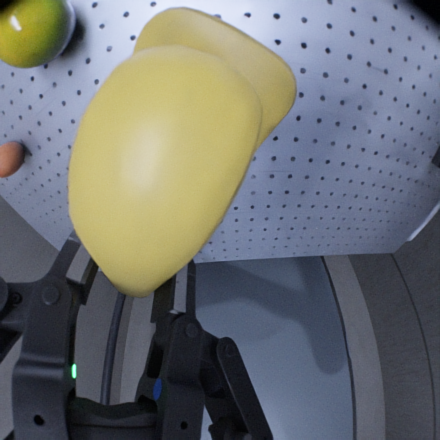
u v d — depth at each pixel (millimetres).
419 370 264
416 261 333
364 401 420
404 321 382
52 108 83
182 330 54
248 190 208
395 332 423
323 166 162
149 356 61
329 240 285
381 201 185
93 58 56
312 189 195
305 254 330
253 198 219
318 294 716
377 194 176
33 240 310
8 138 83
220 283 827
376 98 70
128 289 61
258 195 214
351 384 492
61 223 241
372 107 81
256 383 573
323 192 196
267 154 161
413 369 292
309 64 68
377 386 432
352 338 574
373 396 416
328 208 219
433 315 253
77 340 446
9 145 80
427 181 120
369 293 609
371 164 140
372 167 143
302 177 181
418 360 281
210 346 63
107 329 613
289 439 426
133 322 779
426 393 202
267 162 170
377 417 359
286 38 51
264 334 671
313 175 176
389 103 67
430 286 274
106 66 67
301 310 694
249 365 615
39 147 117
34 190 167
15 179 138
